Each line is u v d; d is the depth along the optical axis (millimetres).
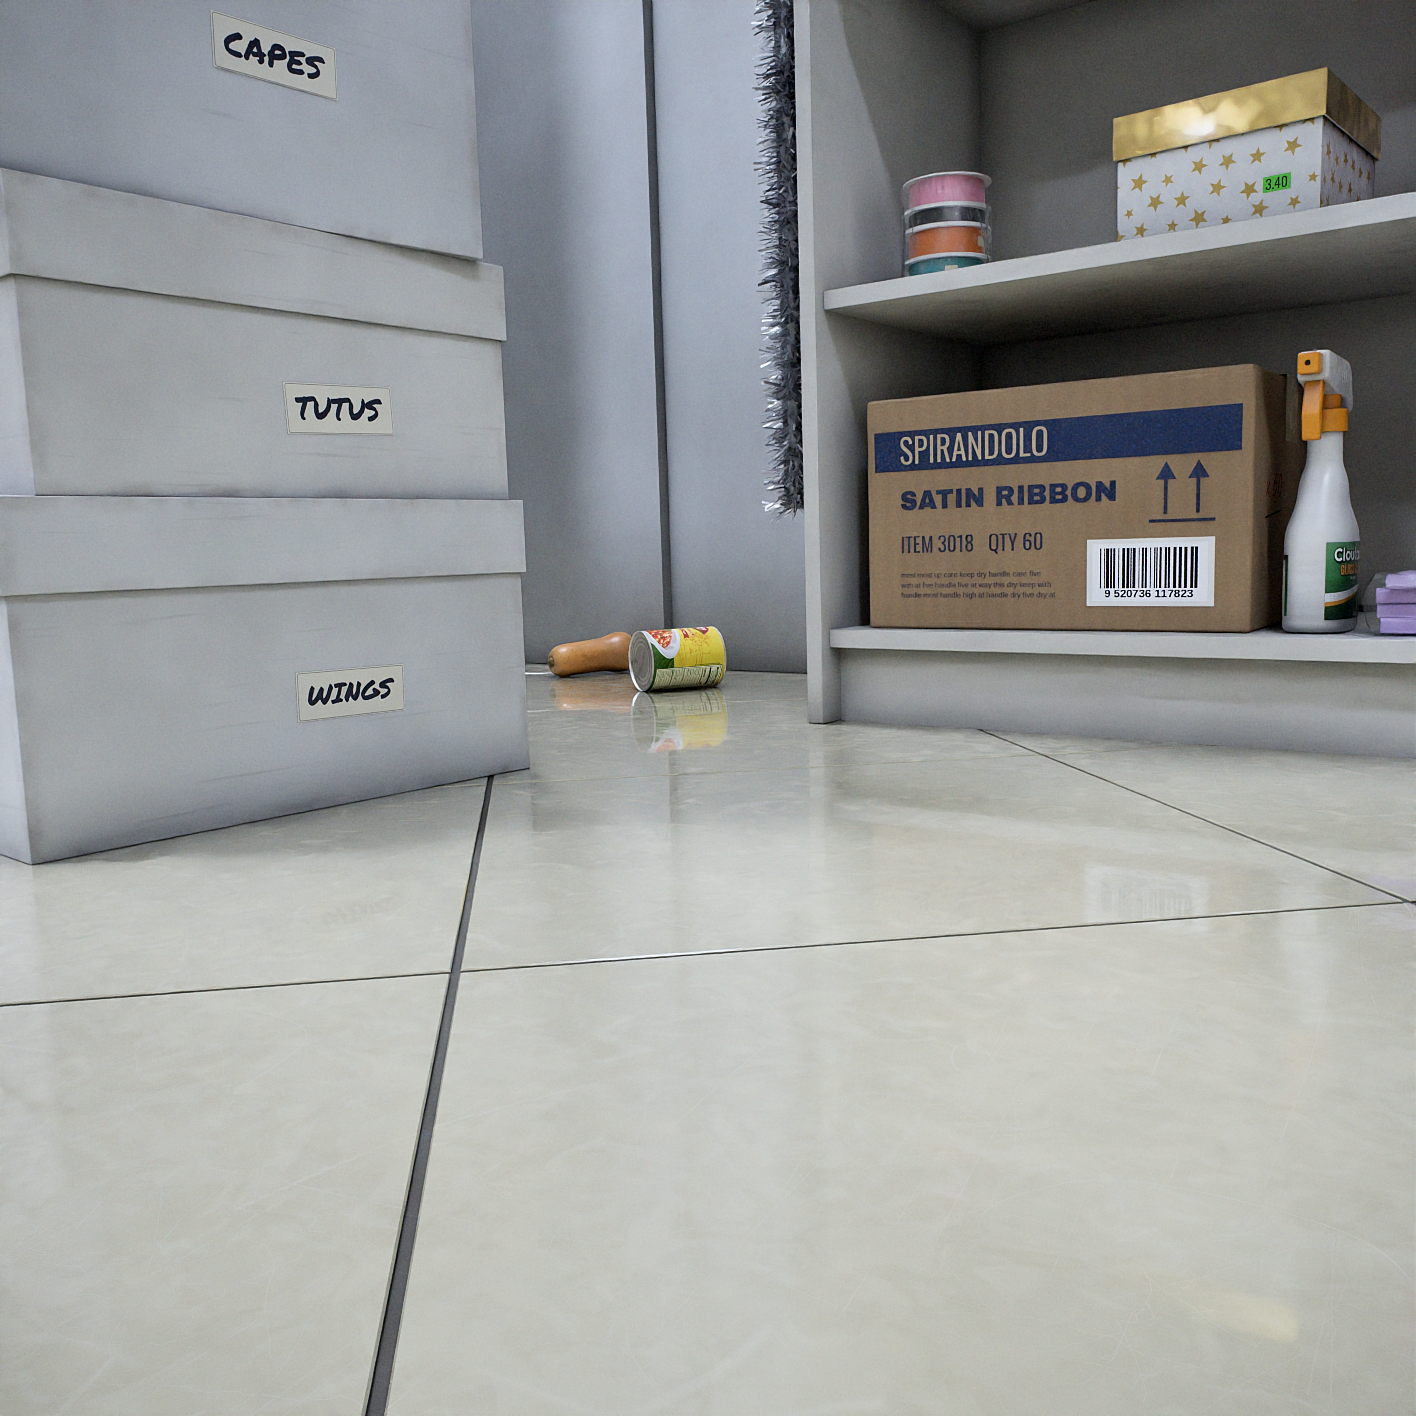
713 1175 367
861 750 1104
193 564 832
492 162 1978
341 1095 429
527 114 1923
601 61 1828
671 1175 368
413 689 972
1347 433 1287
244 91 847
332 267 902
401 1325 300
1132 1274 312
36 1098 434
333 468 916
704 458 1826
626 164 1823
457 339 996
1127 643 1092
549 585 2010
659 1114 407
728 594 1829
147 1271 326
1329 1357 278
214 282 835
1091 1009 486
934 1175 363
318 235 892
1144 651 1084
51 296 760
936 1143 382
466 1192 361
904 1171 366
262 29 853
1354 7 1240
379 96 920
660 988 524
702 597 1857
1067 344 1447
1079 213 1421
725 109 1736
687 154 1782
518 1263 325
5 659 761
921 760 1045
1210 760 1006
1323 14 1256
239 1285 318
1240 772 953
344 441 922
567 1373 281
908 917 612
